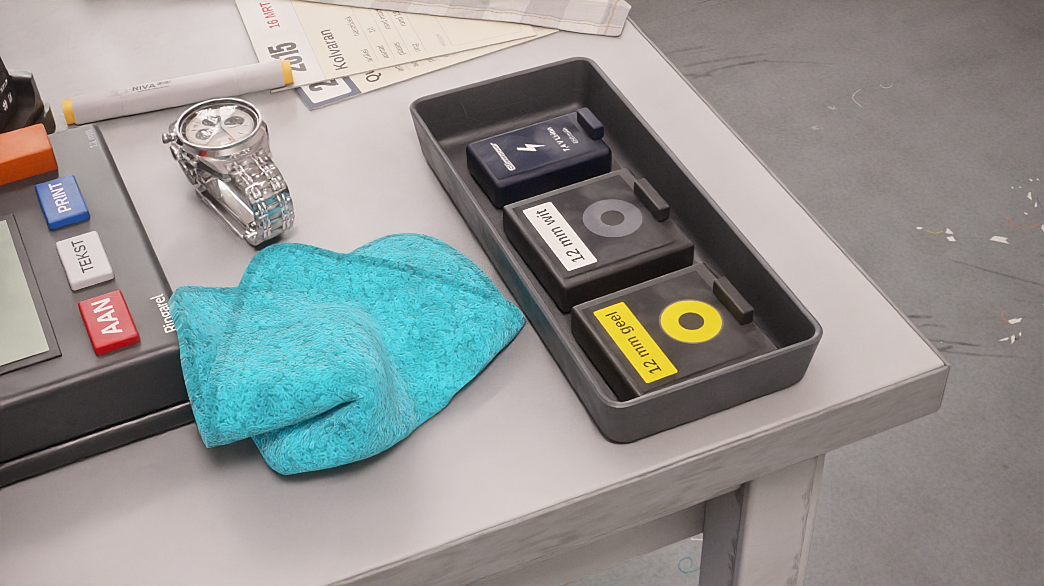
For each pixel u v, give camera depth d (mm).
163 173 737
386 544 562
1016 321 1822
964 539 1577
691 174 677
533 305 625
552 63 747
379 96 782
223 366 564
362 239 696
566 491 579
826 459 1666
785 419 605
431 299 628
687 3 2389
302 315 599
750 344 608
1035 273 1887
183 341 577
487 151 710
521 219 671
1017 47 2273
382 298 627
